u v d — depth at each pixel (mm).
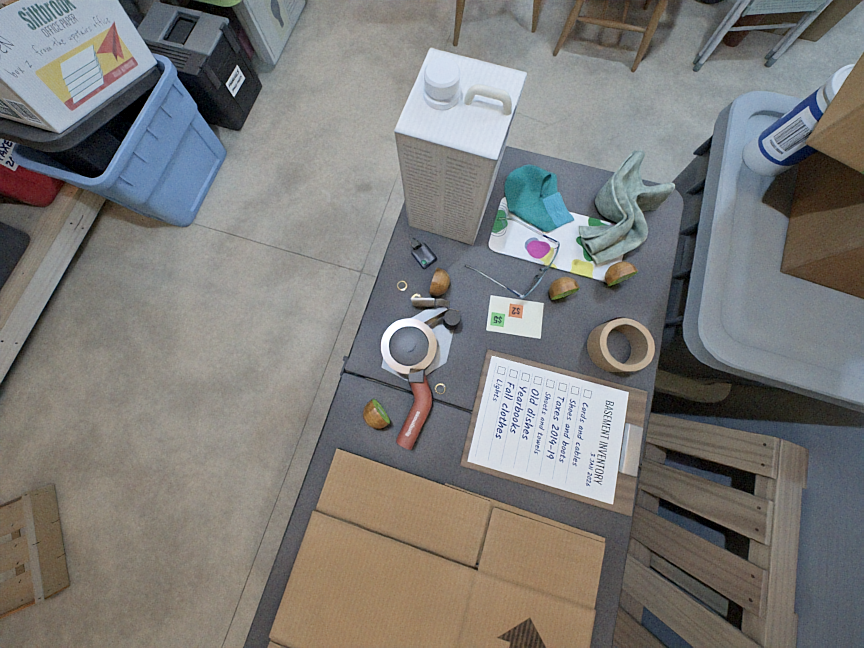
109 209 1477
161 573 1156
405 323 560
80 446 1257
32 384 1314
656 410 1143
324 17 1688
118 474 1231
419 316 613
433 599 500
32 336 1357
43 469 1242
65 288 1400
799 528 646
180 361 1318
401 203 1446
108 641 1116
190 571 1155
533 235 640
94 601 1143
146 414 1277
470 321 611
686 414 1007
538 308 611
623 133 1494
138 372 1313
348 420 578
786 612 598
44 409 1291
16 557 1173
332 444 570
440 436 568
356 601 501
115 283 1399
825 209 519
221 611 1126
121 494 1216
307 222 1438
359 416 579
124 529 1190
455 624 492
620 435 557
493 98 390
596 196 652
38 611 1140
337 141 1524
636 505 854
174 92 1174
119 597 1143
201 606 1131
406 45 1635
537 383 579
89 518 1201
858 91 413
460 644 487
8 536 1195
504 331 604
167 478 1224
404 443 526
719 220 569
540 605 500
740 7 1317
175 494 1211
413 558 512
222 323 1348
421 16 1673
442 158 426
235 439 1248
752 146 589
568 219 639
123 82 1039
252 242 1424
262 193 1475
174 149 1244
